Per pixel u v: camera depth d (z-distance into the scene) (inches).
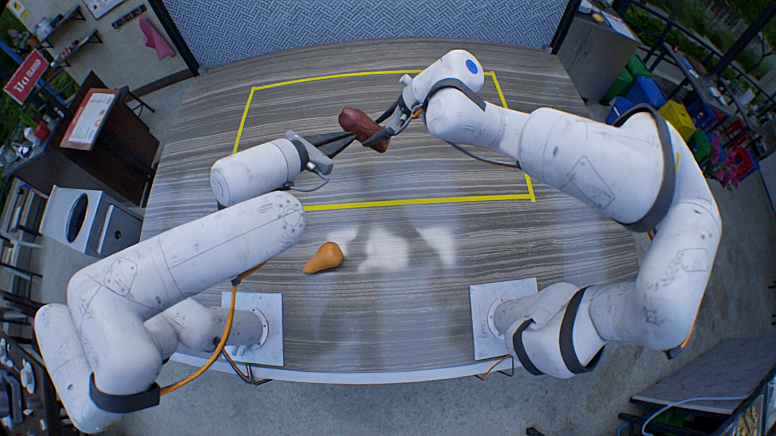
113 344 5.83
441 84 14.36
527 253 30.89
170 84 86.45
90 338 5.31
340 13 38.58
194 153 36.19
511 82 40.61
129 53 63.52
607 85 67.07
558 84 41.19
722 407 19.11
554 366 12.45
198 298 28.74
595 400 48.29
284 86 40.24
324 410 50.08
